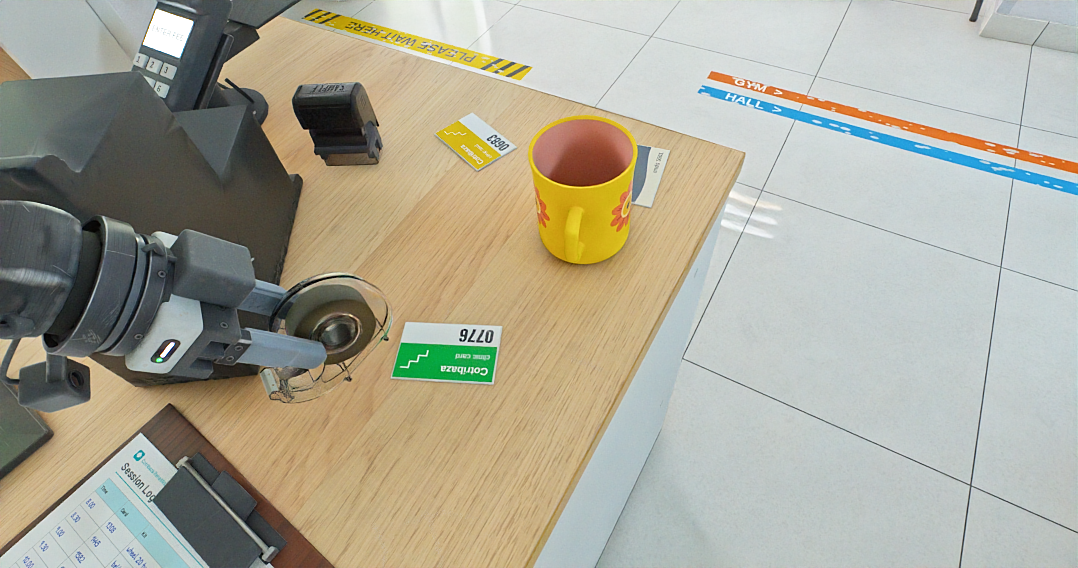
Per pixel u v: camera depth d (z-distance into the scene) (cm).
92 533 38.0
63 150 30.2
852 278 133.8
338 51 73.4
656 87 183.5
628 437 61.6
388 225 53.9
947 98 170.3
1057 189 145.6
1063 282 128.9
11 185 27.0
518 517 37.2
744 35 198.0
